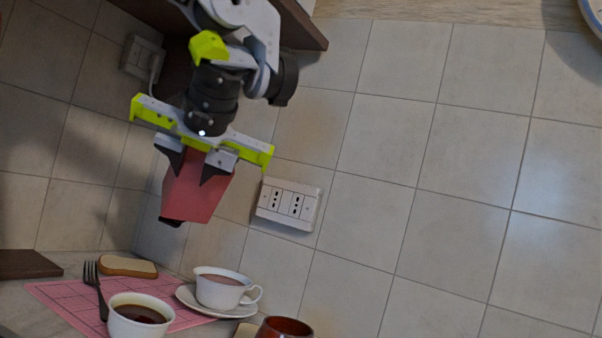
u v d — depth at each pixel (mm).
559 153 553
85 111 747
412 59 675
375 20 717
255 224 769
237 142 485
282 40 729
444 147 631
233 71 413
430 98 652
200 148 469
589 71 547
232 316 619
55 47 666
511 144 585
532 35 591
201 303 655
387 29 704
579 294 515
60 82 690
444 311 594
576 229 529
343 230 688
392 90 684
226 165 495
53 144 703
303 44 723
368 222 670
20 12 599
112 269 702
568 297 521
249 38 463
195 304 655
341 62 736
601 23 516
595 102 538
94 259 775
